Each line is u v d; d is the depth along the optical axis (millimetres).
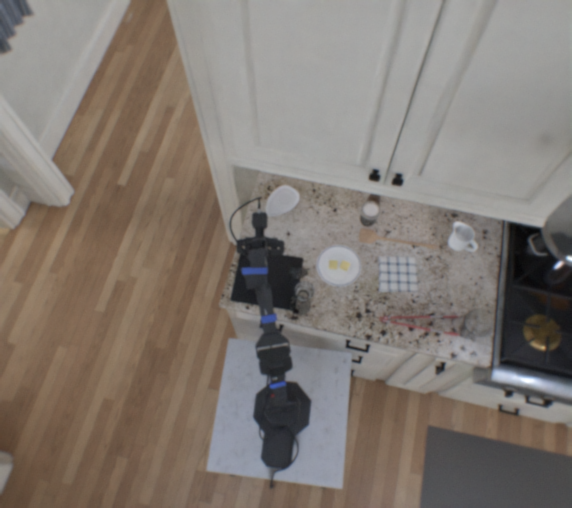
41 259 2912
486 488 2419
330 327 1796
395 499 2412
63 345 2715
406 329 1791
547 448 2494
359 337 1783
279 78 1136
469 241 1832
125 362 2677
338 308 1823
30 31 2767
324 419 1806
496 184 1301
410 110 1132
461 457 2473
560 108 1023
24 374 2657
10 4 2496
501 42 917
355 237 1932
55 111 3131
